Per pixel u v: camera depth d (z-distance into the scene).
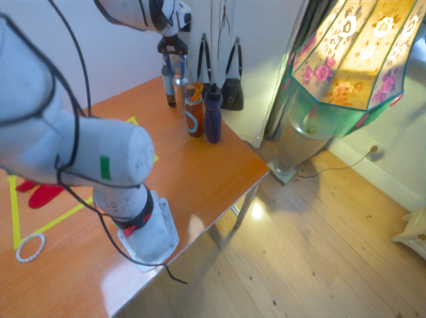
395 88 0.767
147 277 0.501
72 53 0.717
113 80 0.871
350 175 1.592
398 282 1.177
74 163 0.261
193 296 1.103
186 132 0.794
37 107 0.181
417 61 1.022
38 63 0.186
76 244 0.544
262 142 1.774
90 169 0.264
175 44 0.567
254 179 0.675
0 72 0.150
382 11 0.604
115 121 0.289
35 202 0.609
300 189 1.508
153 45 0.897
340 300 1.115
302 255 1.239
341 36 0.706
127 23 0.421
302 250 1.256
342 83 0.749
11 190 0.632
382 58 0.673
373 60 0.684
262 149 1.727
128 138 0.271
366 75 0.712
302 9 0.897
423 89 1.098
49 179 0.277
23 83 0.167
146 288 1.120
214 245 1.262
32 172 0.255
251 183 0.666
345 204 1.446
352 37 0.675
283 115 1.555
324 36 0.758
